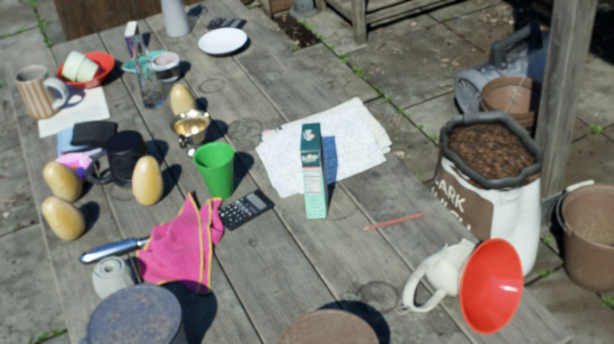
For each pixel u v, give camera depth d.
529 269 2.110
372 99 3.053
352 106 1.568
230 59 1.876
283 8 3.731
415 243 1.286
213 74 1.822
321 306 1.189
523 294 1.170
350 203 1.386
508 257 1.136
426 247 1.275
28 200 2.703
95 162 1.566
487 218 1.933
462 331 1.132
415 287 1.105
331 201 1.396
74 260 1.325
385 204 1.375
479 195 1.919
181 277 1.253
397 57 3.304
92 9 3.138
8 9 4.180
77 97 1.793
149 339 1.016
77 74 1.773
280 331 1.155
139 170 1.372
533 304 1.152
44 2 4.202
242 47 1.922
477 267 1.136
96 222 1.405
